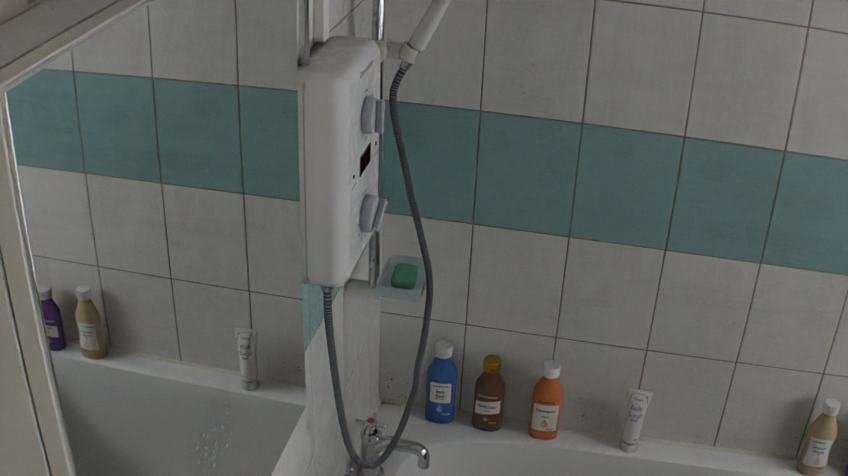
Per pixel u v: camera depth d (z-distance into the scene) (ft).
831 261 6.133
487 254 6.688
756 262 6.268
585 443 7.096
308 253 4.633
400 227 6.736
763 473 6.821
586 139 6.132
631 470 7.033
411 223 6.702
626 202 6.275
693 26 5.631
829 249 6.097
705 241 6.277
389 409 7.390
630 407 6.845
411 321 7.088
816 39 5.484
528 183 6.367
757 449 6.969
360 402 6.829
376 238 5.773
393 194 6.626
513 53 5.970
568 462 7.106
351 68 4.353
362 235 4.885
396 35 6.082
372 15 5.132
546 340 6.913
